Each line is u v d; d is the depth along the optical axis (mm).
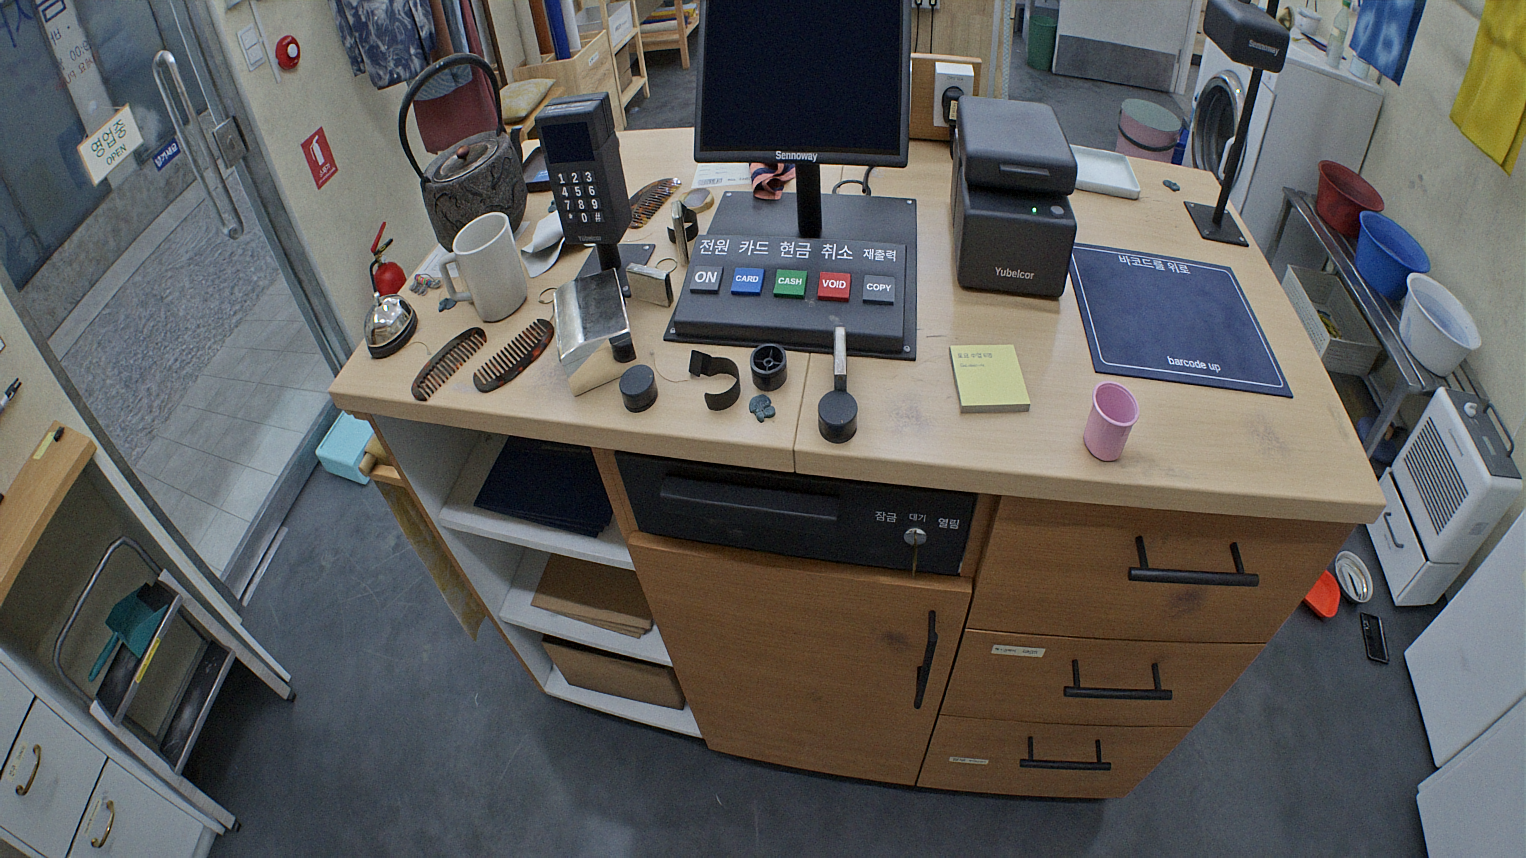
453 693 1369
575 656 1162
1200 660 681
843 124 636
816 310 644
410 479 845
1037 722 856
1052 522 573
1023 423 560
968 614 705
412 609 1525
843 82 629
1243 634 631
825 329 631
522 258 822
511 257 714
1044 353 617
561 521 882
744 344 656
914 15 2218
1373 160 1552
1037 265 643
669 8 4219
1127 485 506
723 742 1144
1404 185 1390
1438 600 1154
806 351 645
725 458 593
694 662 931
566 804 1202
